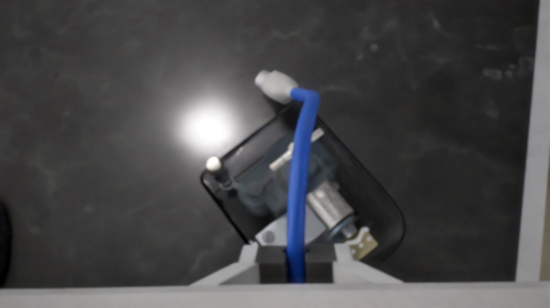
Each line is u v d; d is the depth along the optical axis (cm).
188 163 27.0
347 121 26.9
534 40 27.4
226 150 27.1
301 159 15.7
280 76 25.3
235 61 28.8
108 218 26.5
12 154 28.3
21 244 26.5
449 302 9.9
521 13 28.0
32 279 25.8
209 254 25.3
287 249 15.3
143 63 29.4
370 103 27.1
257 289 10.8
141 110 28.4
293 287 10.9
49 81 29.6
